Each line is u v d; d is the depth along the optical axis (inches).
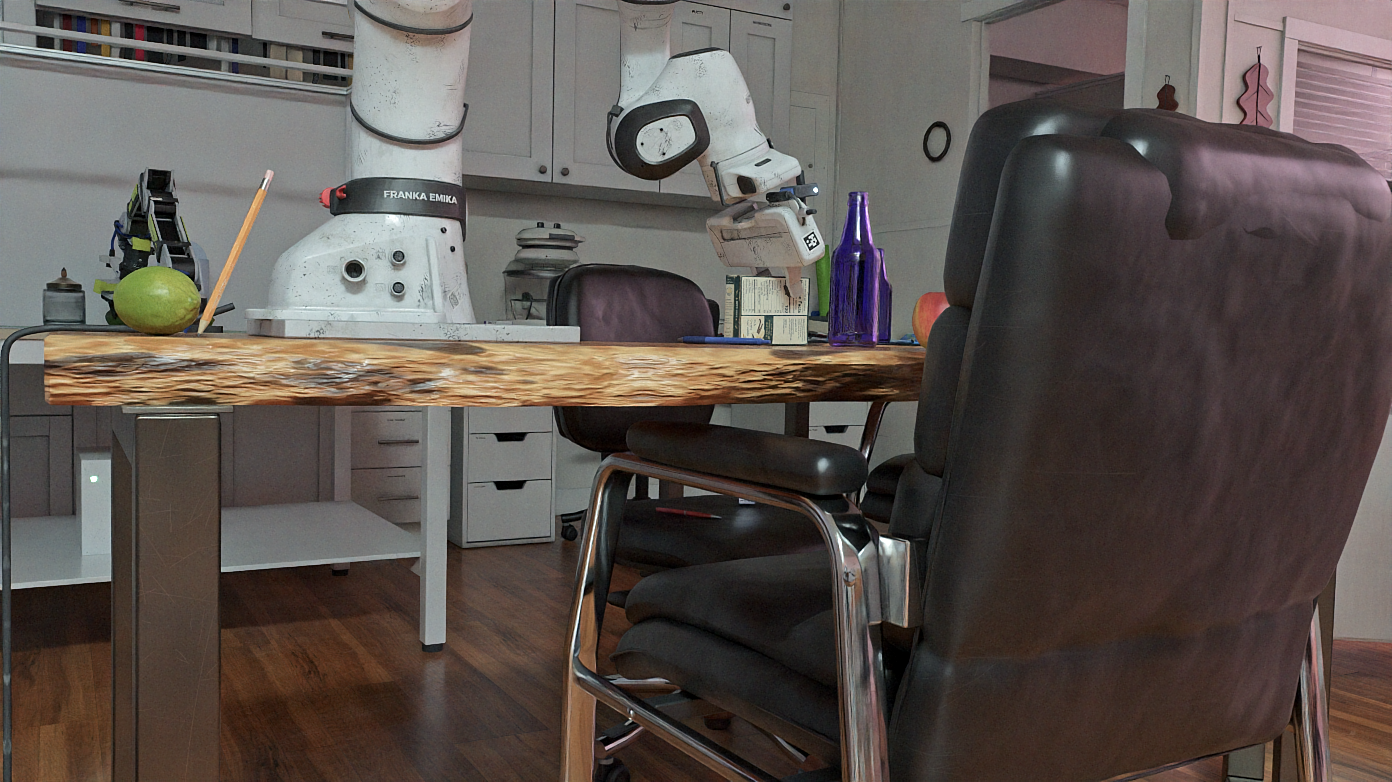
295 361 34.56
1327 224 37.64
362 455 150.51
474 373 36.24
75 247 126.57
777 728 42.60
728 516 80.60
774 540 74.68
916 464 37.67
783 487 37.92
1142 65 152.84
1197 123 35.73
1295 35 153.76
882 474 103.19
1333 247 38.01
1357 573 98.53
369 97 43.97
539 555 156.54
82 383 32.35
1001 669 35.93
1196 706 42.00
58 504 134.06
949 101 186.42
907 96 195.61
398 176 44.05
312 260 42.76
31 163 124.05
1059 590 35.78
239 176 134.46
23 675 99.14
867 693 35.53
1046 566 35.21
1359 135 234.15
